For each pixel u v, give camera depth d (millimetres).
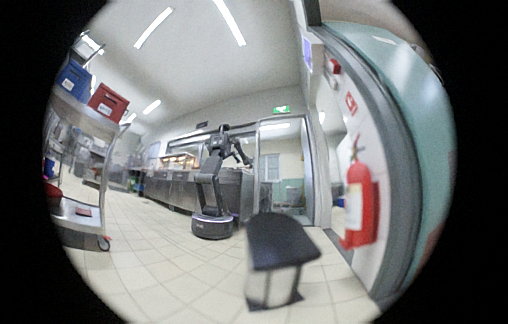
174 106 3289
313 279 384
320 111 3262
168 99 2945
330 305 145
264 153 5525
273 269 272
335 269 409
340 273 349
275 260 300
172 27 1059
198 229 1047
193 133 3199
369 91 325
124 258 273
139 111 3253
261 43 1595
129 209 1185
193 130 3246
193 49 1633
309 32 716
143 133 4993
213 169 1292
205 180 1206
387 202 252
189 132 3295
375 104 309
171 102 3091
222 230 1096
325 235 1065
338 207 2991
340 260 487
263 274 307
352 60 396
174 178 2171
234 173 1707
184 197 1914
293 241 388
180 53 1656
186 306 174
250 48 1710
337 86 667
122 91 2121
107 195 1256
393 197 214
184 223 1440
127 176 3291
